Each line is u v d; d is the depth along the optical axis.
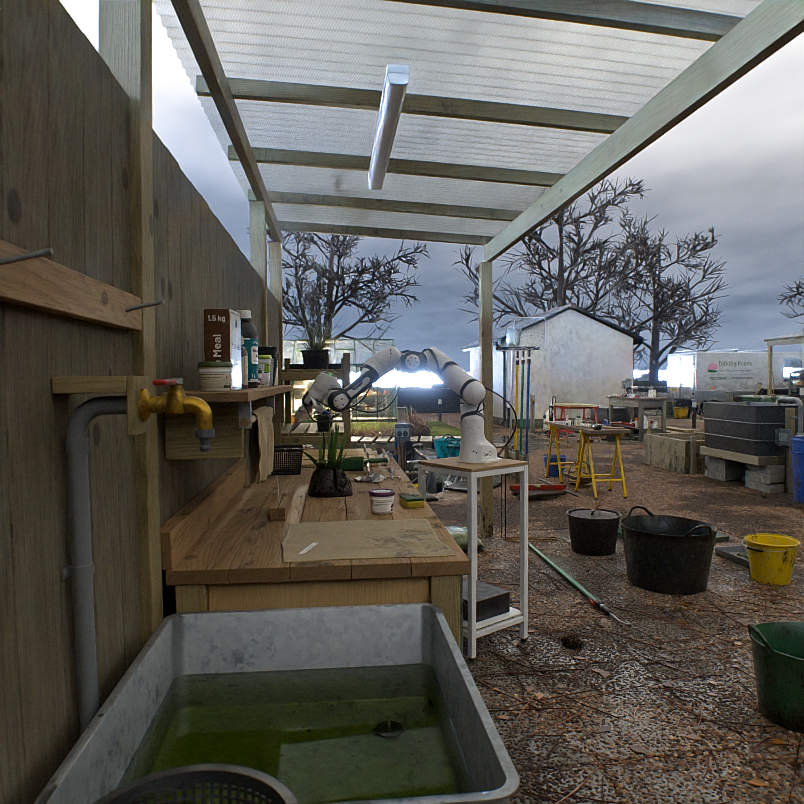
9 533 0.819
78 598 0.992
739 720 2.346
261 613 1.369
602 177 2.948
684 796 1.918
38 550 0.901
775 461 6.989
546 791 1.964
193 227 1.956
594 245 35.865
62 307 0.931
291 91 2.601
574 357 16.652
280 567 1.496
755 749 2.153
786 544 4.029
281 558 1.568
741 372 21.665
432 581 1.538
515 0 1.877
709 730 2.282
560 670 2.796
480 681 2.710
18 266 0.797
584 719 2.391
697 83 2.097
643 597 3.718
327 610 1.383
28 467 0.876
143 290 1.352
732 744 2.188
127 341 1.317
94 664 1.008
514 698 2.553
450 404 23.829
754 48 1.798
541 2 1.885
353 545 1.681
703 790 1.943
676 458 8.600
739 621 3.315
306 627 1.380
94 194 1.133
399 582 1.556
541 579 4.089
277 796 0.570
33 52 0.889
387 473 2.966
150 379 1.398
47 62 0.935
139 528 1.367
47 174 0.941
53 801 0.748
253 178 3.367
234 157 3.364
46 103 0.934
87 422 0.991
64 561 0.988
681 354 22.444
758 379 21.739
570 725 2.349
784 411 6.993
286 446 3.090
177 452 1.596
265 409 1.936
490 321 5.139
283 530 1.861
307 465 3.170
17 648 0.833
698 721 2.351
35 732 0.871
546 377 16.599
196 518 1.739
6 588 0.807
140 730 1.097
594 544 4.598
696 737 2.234
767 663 2.304
